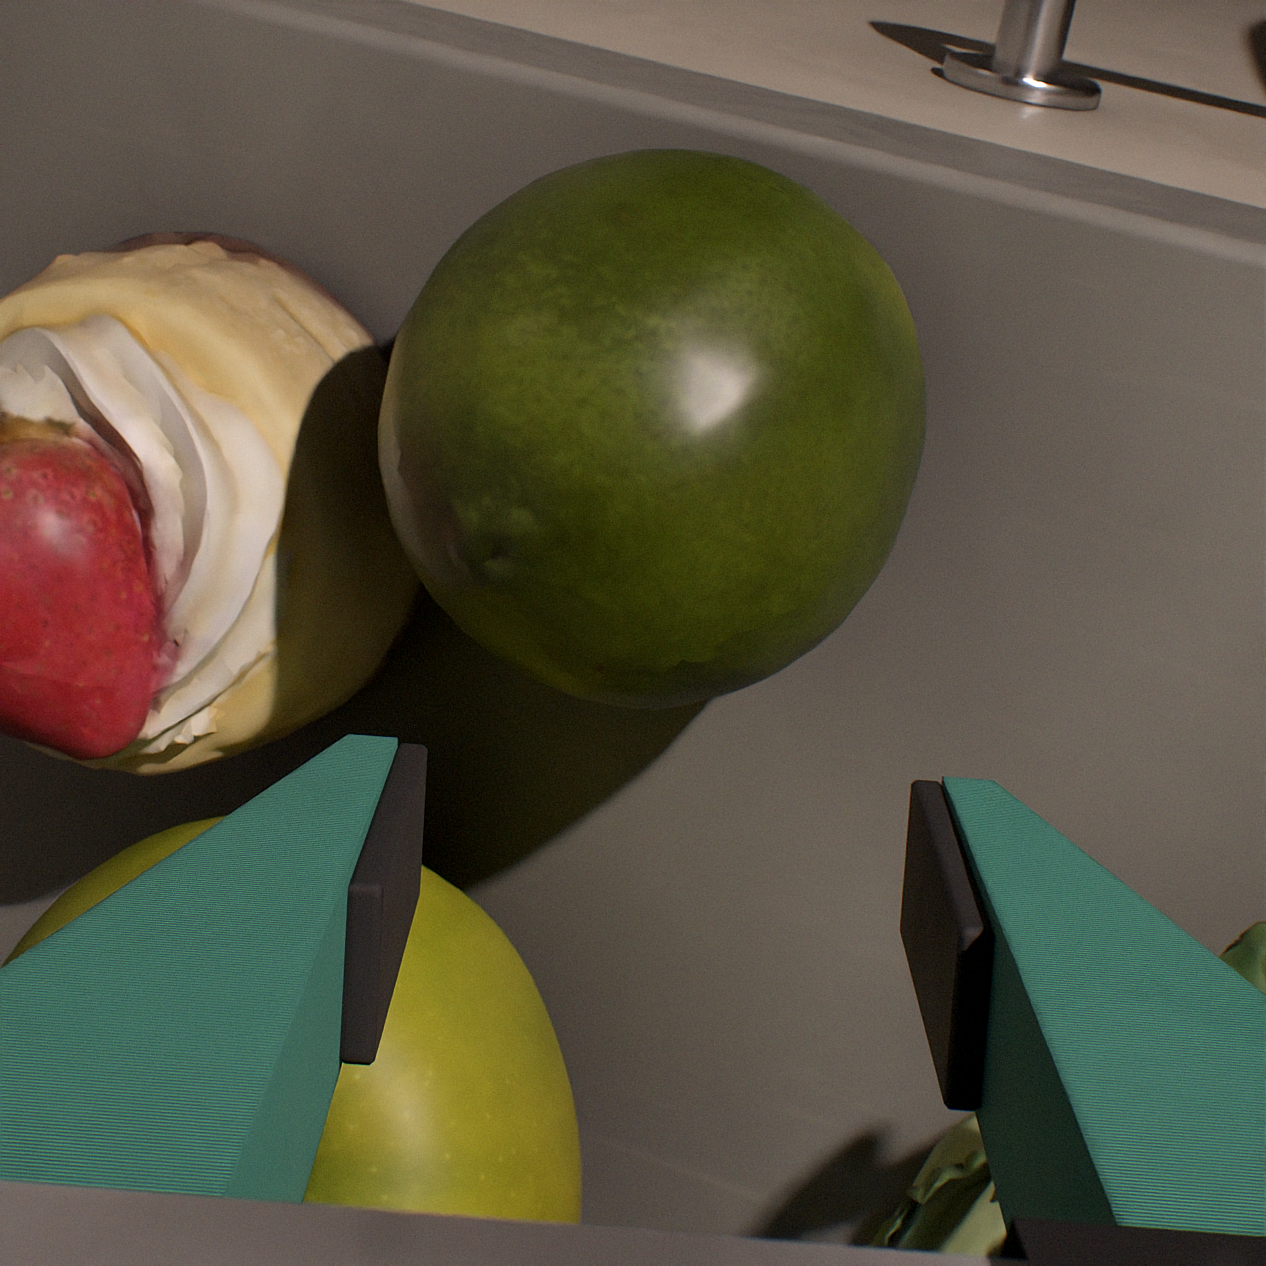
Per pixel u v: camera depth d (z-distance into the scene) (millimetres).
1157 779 419
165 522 412
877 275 385
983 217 412
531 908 458
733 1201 455
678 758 444
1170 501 411
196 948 150
